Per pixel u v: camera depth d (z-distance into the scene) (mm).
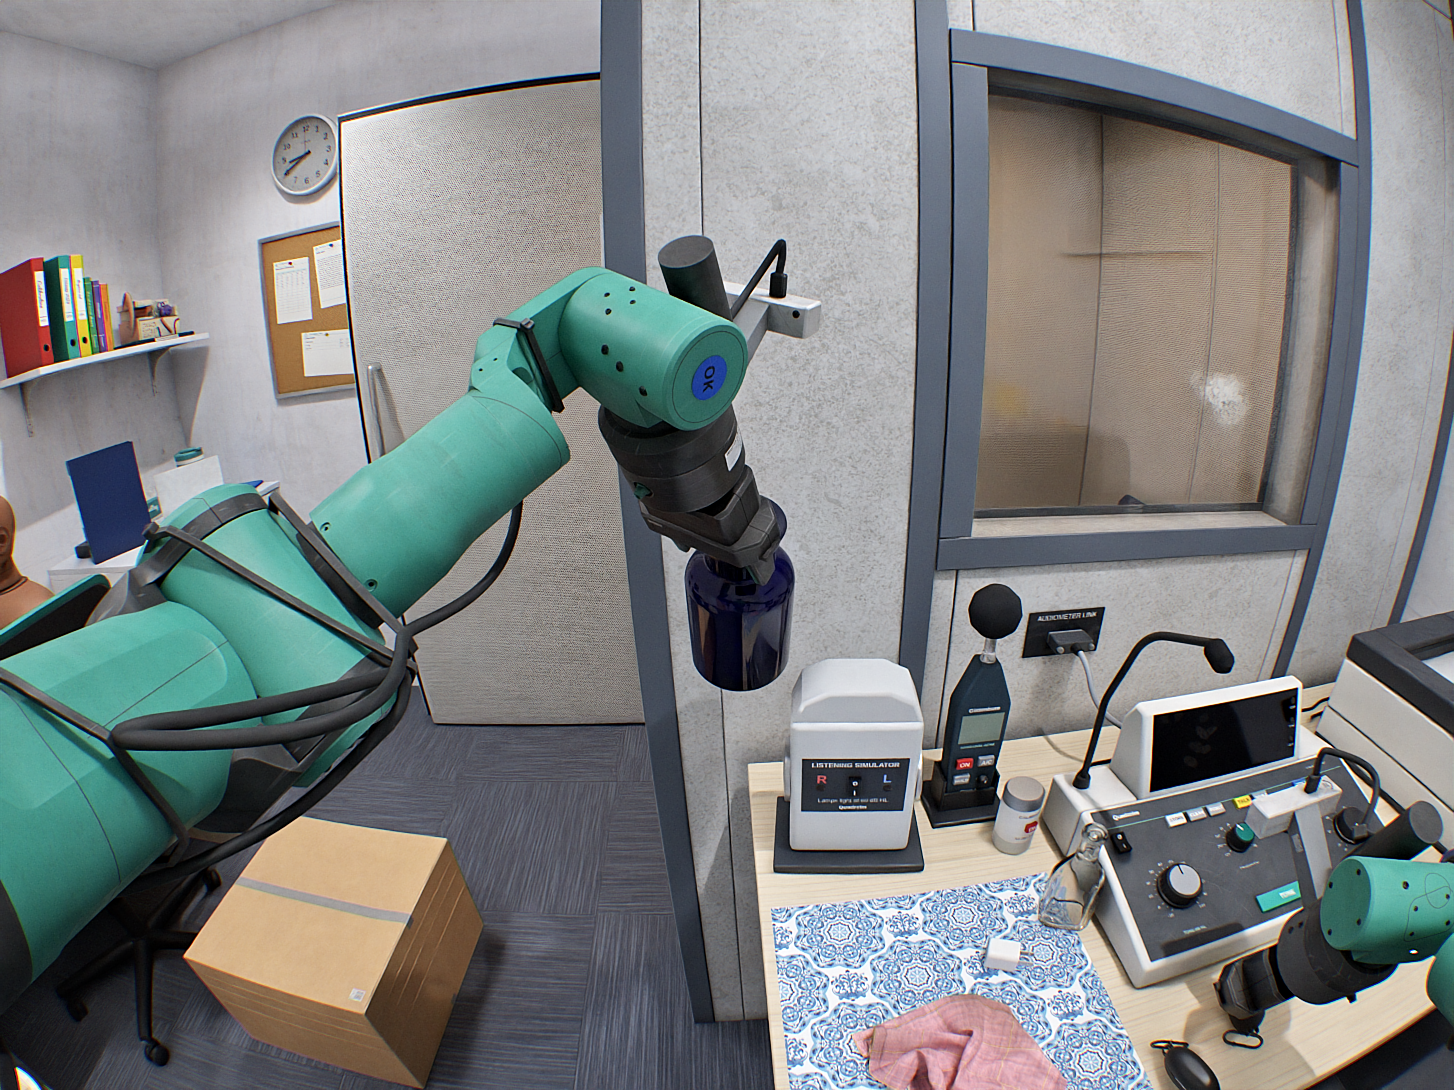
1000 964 554
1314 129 613
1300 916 375
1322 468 802
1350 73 581
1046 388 1953
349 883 1112
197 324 1775
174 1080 783
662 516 524
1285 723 675
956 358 716
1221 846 594
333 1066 946
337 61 1521
